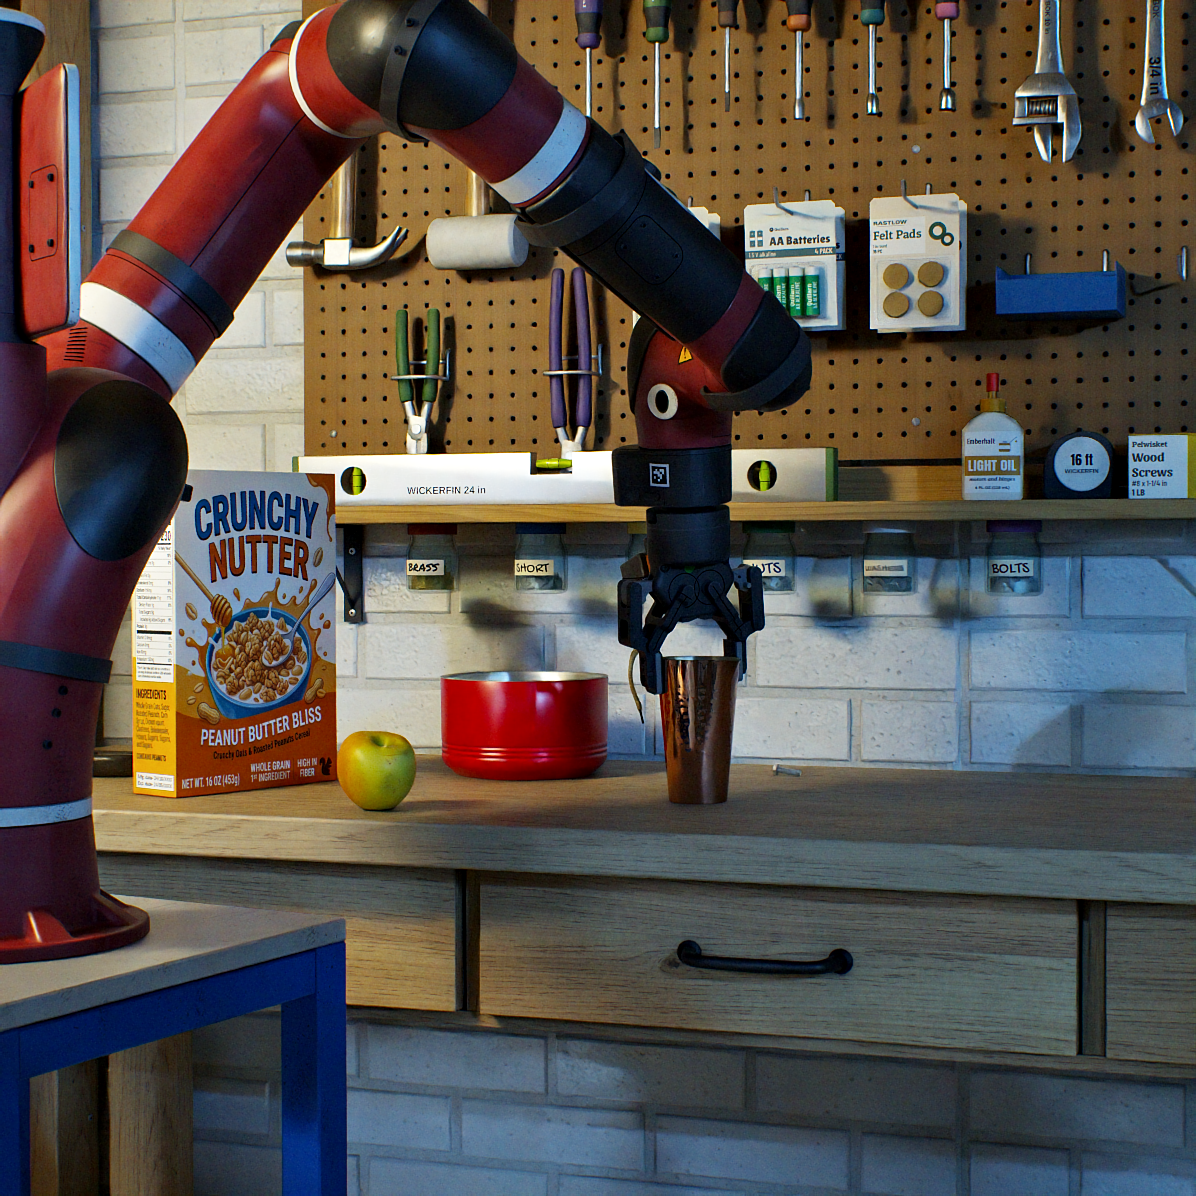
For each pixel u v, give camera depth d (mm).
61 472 1419
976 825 1815
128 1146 2494
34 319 1405
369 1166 2507
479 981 1911
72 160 1353
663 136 2342
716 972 1821
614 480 1964
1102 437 2133
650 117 2346
